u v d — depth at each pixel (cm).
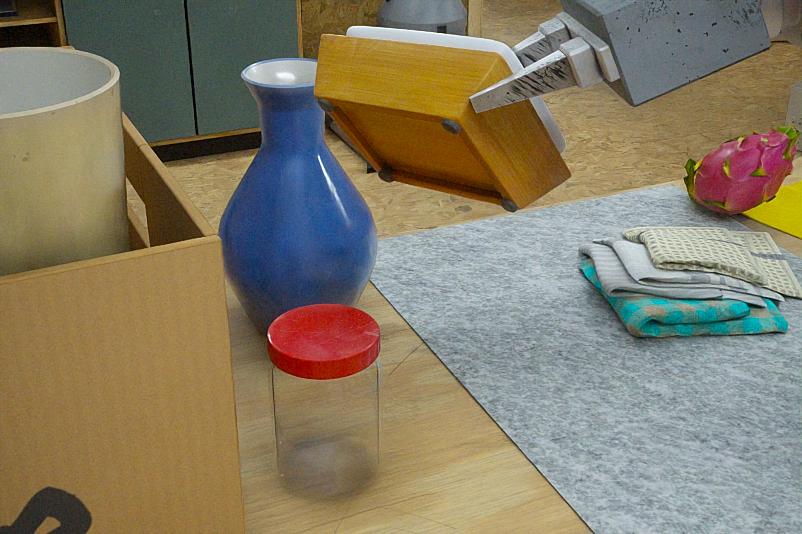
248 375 83.9
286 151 81.7
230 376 55.6
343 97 55.7
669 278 91.9
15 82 56.1
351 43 56.5
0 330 49.0
